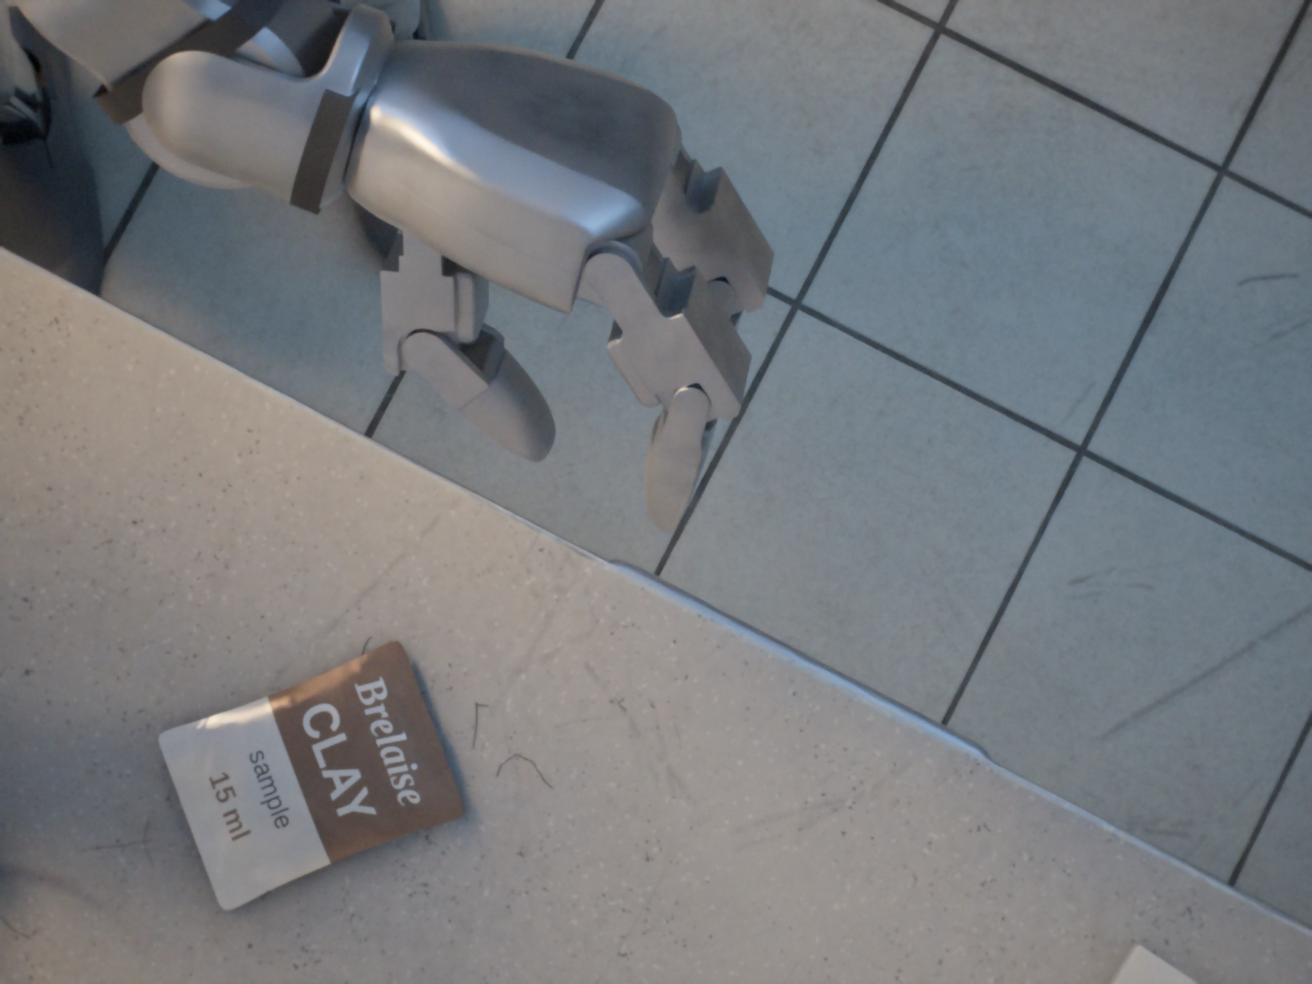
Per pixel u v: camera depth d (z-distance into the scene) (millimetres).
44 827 937
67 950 932
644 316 788
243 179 801
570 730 941
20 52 1768
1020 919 933
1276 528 1832
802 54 1869
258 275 1853
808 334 1847
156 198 1859
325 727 930
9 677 943
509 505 1835
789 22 1872
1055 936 932
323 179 790
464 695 942
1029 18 1872
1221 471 1837
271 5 785
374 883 935
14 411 953
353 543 948
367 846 930
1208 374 1844
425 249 820
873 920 933
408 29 1651
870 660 1823
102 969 932
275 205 1858
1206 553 1830
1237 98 1865
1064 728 1817
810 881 935
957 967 931
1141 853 936
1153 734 1817
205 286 1852
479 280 834
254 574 947
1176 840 1809
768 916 933
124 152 1862
